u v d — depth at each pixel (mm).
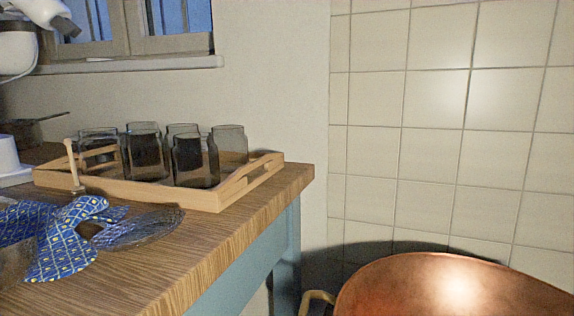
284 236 680
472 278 513
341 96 657
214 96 785
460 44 556
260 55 712
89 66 888
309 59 672
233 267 469
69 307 253
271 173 623
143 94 871
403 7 575
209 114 804
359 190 693
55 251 334
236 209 453
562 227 566
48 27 450
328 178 714
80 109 983
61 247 341
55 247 341
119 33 1055
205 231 385
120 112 921
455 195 621
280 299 751
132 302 258
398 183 657
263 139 763
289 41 679
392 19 586
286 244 697
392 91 617
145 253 334
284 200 541
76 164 646
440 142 607
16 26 594
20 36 600
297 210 711
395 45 595
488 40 539
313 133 710
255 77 730
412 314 520
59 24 446
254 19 697
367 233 711
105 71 877
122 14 1043
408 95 608
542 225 577
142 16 1022
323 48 656
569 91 515
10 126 882
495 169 583
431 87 590
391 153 647
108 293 269
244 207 461
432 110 599
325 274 791
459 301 516
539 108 536
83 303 257
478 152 587
